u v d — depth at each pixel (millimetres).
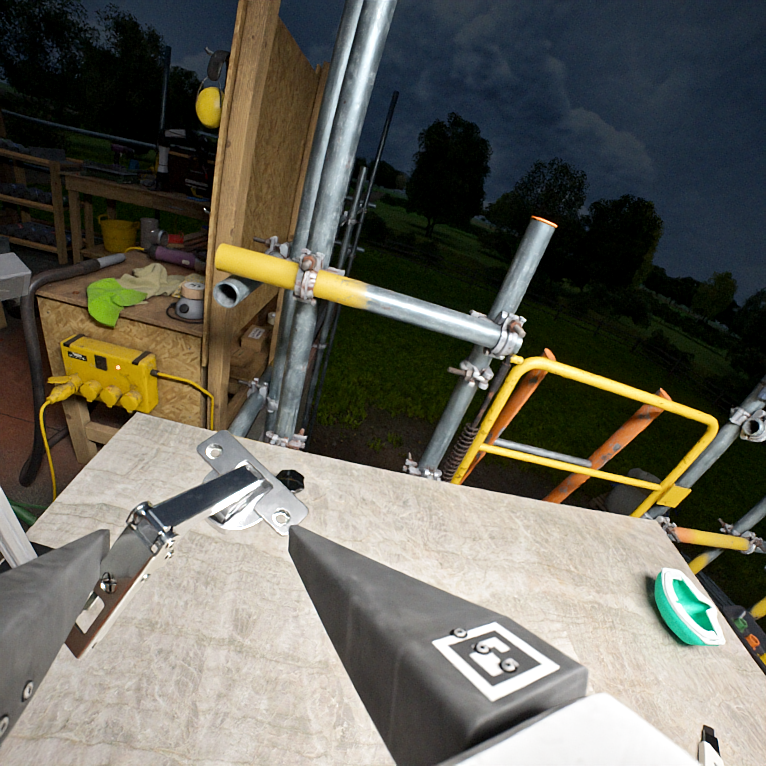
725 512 7759
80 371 1002
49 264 2707
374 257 20317
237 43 642
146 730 272
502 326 633
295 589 442
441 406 7604
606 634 510
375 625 76
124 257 1254
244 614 395
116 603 107
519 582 556
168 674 317
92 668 295
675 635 537
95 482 464
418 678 59
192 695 309
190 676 322
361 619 82
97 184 2346
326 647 393
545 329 18273
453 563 552
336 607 97
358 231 3195
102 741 255
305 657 377
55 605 72
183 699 303
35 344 956
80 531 401
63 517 406
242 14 614
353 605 87
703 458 910
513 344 636
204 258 1358
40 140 22831
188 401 1156
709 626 522
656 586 577
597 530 724
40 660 64
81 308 968
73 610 84
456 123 42626
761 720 439
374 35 436
